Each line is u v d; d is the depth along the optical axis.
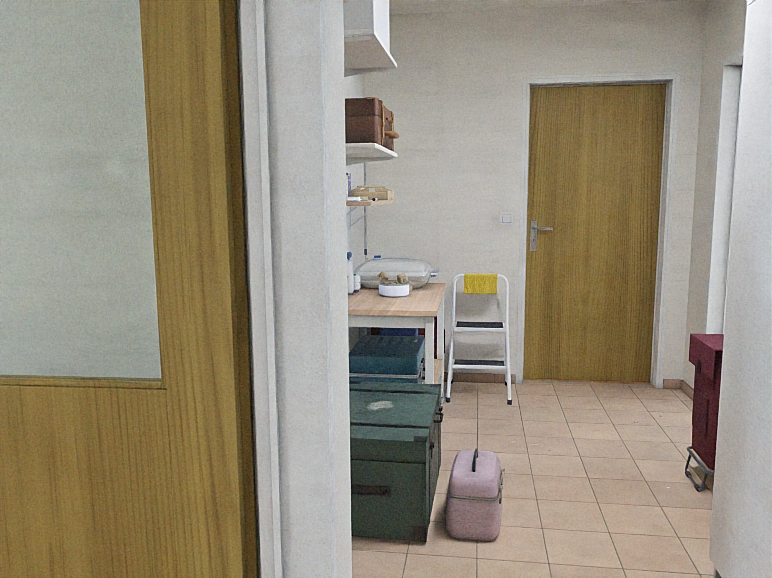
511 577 2.258
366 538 2.521
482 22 4.230
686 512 2.703
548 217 4.445
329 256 1.151
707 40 3.991
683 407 4.011
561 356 4.568
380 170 4.463
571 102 4.317
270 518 1.205
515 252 4.412
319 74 1.075
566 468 3.142
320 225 1.112
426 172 4.420
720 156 3.774
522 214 4.363
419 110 4.368
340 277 1.275
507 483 2.986
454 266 4.485
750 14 1.955
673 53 4.094
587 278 4.466
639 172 4.319
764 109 1.850
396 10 4.210
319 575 1.208
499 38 4.229
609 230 4.399
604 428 3.667
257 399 1.175
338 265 1.255
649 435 3.557
